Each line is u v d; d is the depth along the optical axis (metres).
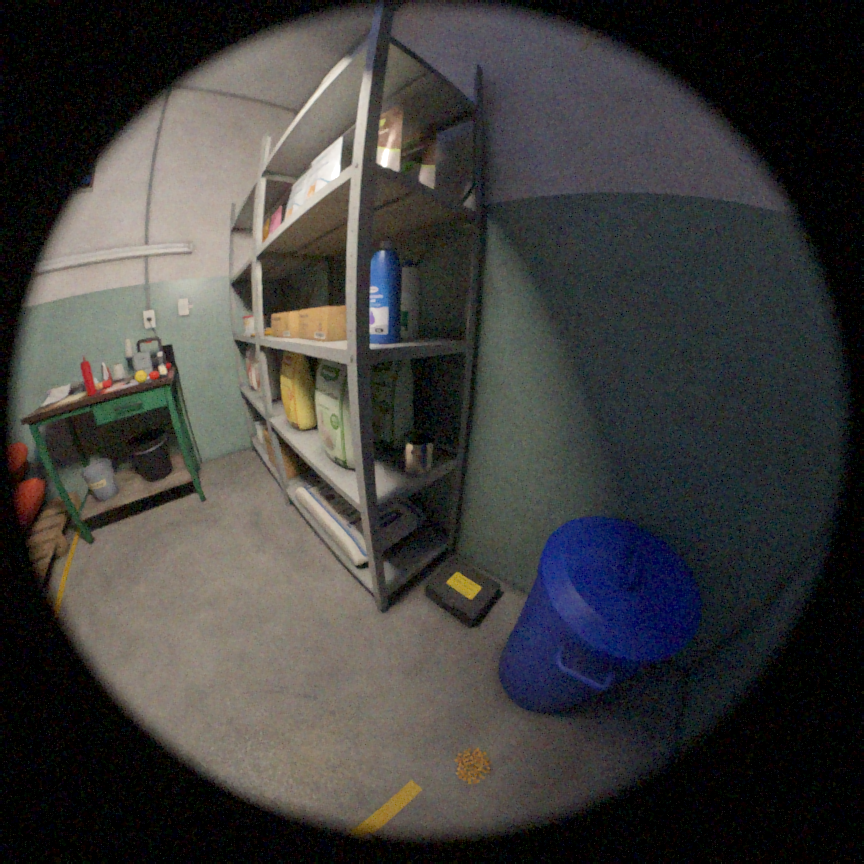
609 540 0.482
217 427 1.710
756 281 0.271
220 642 0.595
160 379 0.956
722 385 0.387
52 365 0.653
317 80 0.901
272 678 0.539
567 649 0.345
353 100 0.446
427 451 0.806
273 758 0.308
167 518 1.072
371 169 0.374
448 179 0.697
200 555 0.924
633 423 0.561
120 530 0.868
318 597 0.880
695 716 0.277
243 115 0.947
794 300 0.217
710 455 0.431
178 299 1.224
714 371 0.394
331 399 0.749
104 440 1.026
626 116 0.304
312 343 0.667
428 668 0.657
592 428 0.642
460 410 0.894
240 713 0.399
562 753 0.353
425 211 0.642
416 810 0.241
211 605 0.717
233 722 0.365
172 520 1.070
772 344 0.280
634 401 0.548
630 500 0.599
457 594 0.866
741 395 0.357
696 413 0.443
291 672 0.577
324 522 1.035
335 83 0.365
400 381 0.849
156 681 0.364
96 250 0.689
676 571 0.367
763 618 0.283
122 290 0.919
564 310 0.613
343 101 0.444
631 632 0.281
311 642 0.696
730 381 0.371
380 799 0.263
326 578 0.973
